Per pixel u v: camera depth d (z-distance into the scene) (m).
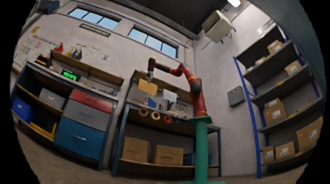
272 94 1.136
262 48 1.485
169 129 2.097
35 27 1.409
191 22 3.896
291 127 0.942
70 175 0.461
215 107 2.393
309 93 0.795
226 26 2.228
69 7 2.225
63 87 1.315
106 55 2.270
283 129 1.044
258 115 1.486
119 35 2.714
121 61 2.403
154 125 1.976
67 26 1.995
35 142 0.712
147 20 3.677
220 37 2.485
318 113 0.590
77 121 1.057
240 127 1.703
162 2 3.353
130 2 2.917
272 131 1.105
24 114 0.703
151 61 1.463
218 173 1.530
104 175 0.871
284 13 0.080
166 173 1.783
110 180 0.747
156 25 3.783
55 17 1.857
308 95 0.807
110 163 1.406
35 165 0.245
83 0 2.630
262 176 0.826
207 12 3.501
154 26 3.688
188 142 2.314
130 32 3.119
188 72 1.458
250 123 1.565
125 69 2.367
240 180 0.947
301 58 0.967
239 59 1.759
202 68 3.314
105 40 2.424
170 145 2.094
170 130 2.147
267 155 0.870
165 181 1.208
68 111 1.041
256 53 1.590
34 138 0.873
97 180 0.617
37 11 1.468
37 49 1.371
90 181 0.530
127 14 3.314
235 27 2.517
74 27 2.098
